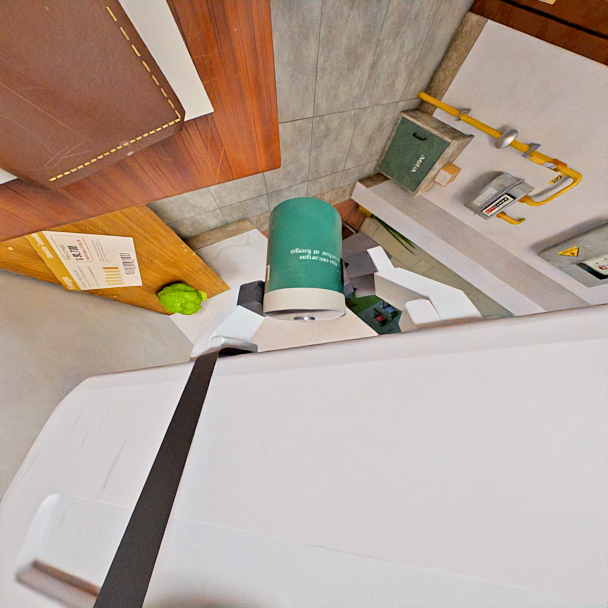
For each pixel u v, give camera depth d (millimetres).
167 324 707
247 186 870
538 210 964
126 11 79
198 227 922
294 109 697
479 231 1218
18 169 91
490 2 682
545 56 679
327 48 596
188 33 92
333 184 1181
